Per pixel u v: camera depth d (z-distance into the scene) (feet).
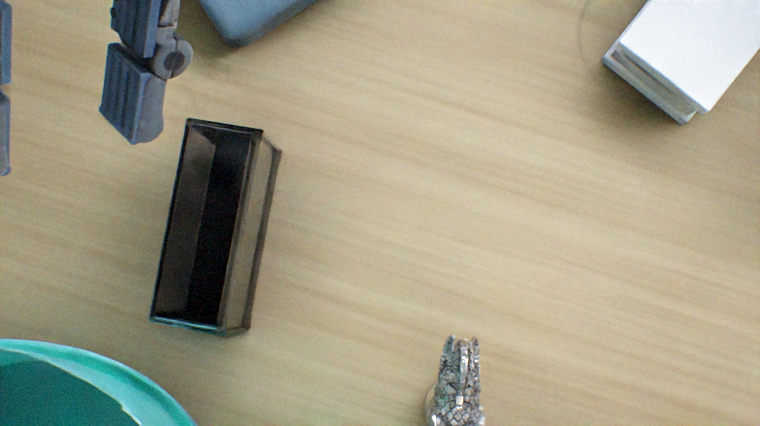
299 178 2.056
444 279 2.045
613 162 2.054
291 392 2.035
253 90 2.064
